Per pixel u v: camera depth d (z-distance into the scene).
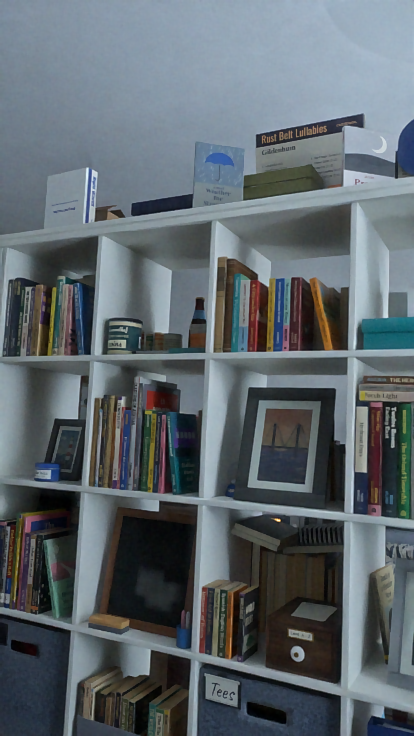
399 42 2.237
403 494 1.254
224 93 2.620
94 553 1.640
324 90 2.563
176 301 5.182
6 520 1.766
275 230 1.579
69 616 1.640
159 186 3.646
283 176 1.638
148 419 1.555
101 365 1.673
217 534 1.512
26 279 1.834
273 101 2.665
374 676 1.328
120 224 1.655
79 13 2.163
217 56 2.368
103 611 1.606
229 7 2.096
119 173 3.489
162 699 1.487
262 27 2.189
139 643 1.479
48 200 1.967
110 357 1.622
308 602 1.490
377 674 1.340
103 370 1.681
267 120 2.826
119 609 1.592
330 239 1.630
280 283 1.435
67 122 2.936
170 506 4.501
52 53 2.402
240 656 1.370
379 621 1.418
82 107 2.792
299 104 2.679
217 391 1.519
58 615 1.615
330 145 1.693
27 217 4.307
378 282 1.564
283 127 2.883
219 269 1.515
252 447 1.477
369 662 1.410
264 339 1.498
